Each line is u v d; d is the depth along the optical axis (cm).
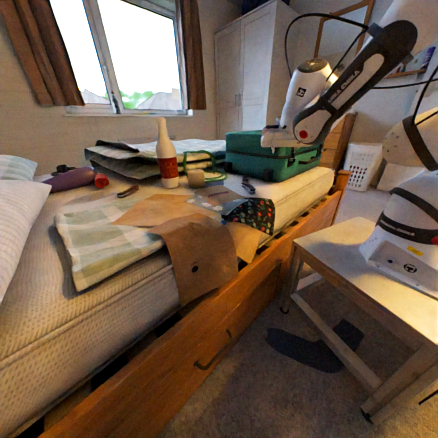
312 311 63.7
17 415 25.9
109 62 197.3
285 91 247.2
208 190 70.9
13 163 78.0
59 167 105.7
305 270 98.8
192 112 271.5
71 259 34.1
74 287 31.2
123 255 33.0
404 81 176.8
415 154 35.0
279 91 238.0
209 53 259.4
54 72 163.2
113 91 208.1
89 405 28.2
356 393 54.0
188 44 223.6
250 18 209.6
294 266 63.1
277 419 49.7
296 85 45.5
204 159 106.7
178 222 44.0
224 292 46.6
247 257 52.5
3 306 28.0
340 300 81.9
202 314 42.3
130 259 33.4
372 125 204.7
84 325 28.9
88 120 190.8
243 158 88.3
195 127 283.6
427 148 33.3
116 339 33.6
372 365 60.0
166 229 40.6
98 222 49.0
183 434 47.7
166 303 39.8
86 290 31.1
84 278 29.6
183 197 67.5
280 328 71.5
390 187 196.8
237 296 53.0
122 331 33.9
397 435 46.6
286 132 62.2
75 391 33.0
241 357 63.0
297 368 59.8
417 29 25.1
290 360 61.8
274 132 61.8
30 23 137.8
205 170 101.3
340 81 33.3
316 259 53.2
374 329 70.2
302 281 75.7
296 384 56.2
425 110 161.4
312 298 83.1
